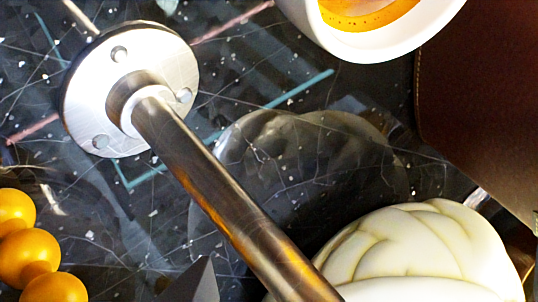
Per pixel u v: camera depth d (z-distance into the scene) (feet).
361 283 1.076
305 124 1.099
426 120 1.175
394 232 1.120
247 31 0.960
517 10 0.961
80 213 0.975
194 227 1.092
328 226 1.248
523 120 0.991
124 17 0.862
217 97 0.991
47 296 0.774
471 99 1.058
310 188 1.177
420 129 1.208
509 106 1.003
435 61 1.094
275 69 1.016
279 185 1.137
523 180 1.036
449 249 1.125
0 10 0.786
